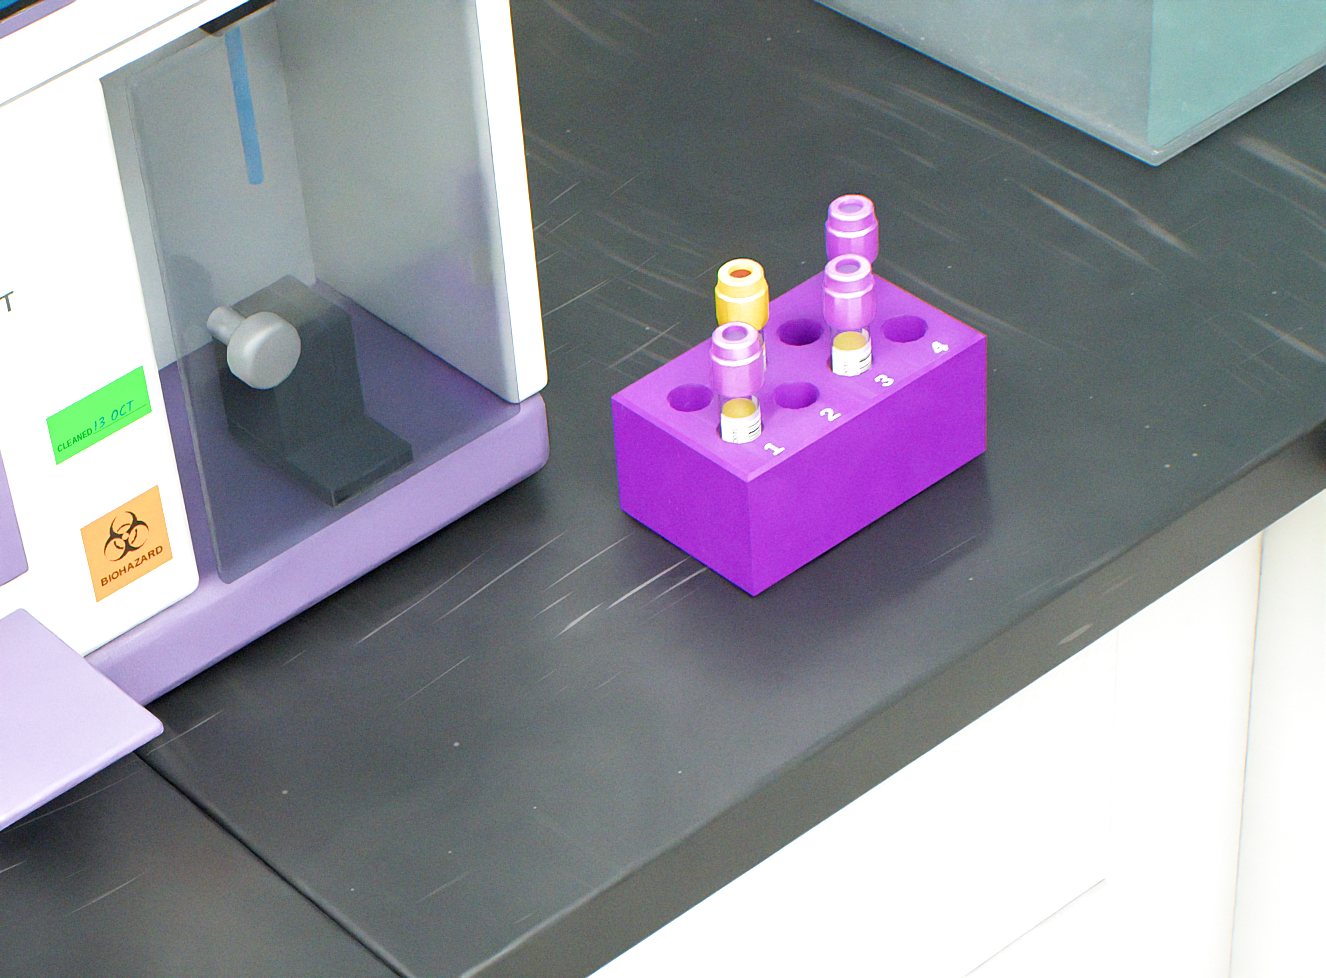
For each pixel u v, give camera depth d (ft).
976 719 3.706
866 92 4.386
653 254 4.212
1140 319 3.974
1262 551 4.182
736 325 3.608
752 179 4.290
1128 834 4.345
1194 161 4.173
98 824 3.647
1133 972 4.535
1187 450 3.799
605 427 3.988
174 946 3.502
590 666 3.702
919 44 4.444
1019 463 3.828
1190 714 4.284
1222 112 4.235
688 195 4.288
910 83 4.385
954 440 3.801
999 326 4.006
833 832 3.816
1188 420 3.835
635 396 3.751
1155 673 4.186
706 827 3.515
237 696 3.757
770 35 4.513
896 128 4.320
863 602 3.706
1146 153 4.200
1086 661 3.939
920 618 3.674
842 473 3.713
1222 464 3.773
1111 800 4.134
